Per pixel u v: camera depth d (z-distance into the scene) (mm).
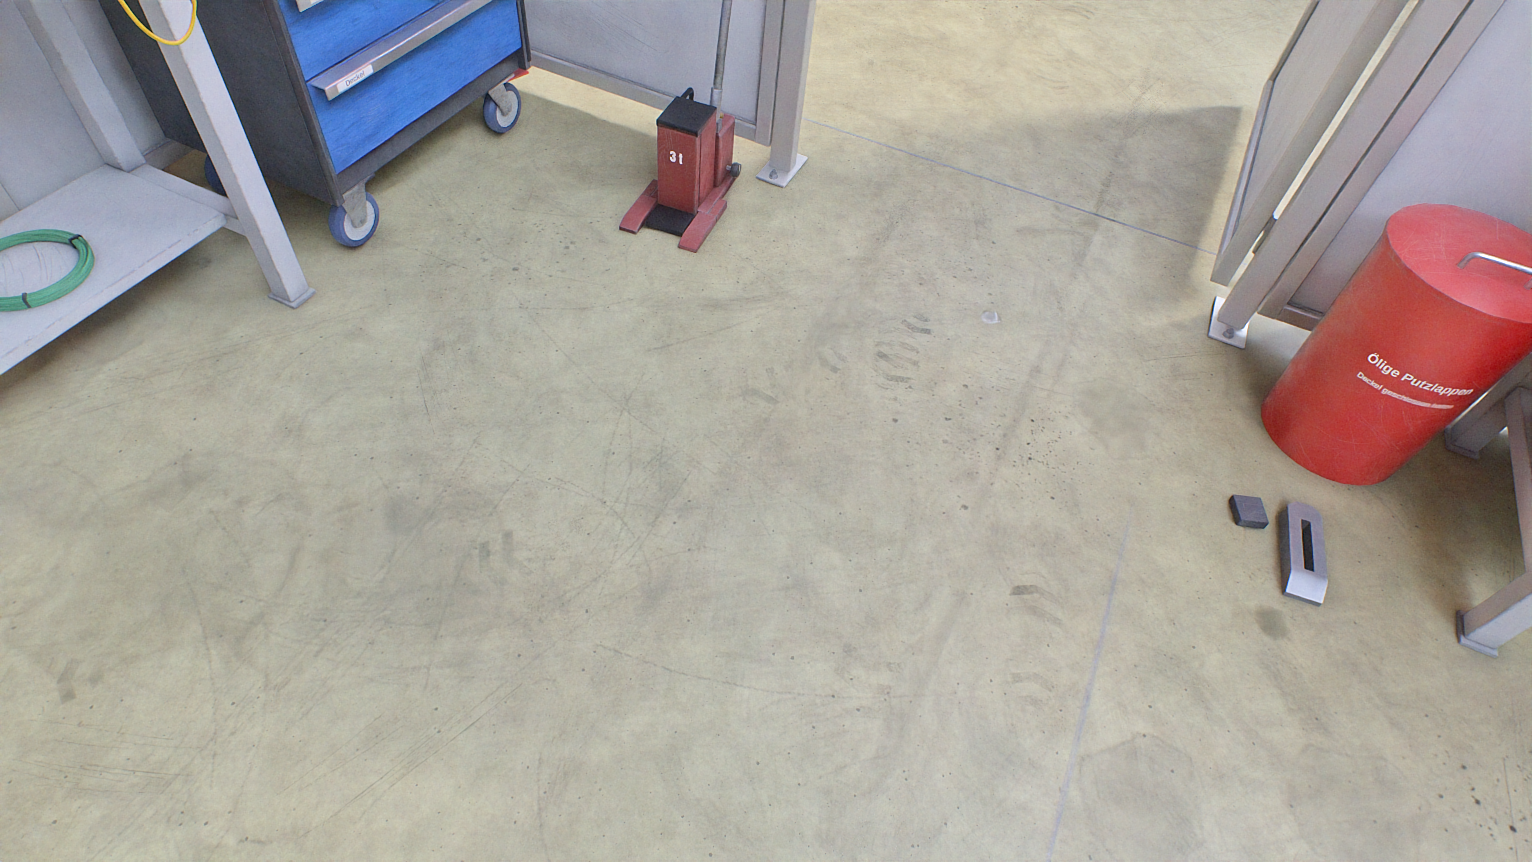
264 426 1606
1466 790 1359
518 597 1431
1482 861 1292
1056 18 2952
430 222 2010
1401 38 1504
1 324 1447
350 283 1862
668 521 1549
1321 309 1904
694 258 2008
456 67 1930
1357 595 1572
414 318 1812
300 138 1669
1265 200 1841
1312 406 1688
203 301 1793
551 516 1535
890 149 2362
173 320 1753
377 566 1446
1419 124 1593
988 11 2942
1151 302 2045
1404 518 1695
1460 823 1325
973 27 2859
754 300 1935
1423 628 1540
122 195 1677
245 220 1656
